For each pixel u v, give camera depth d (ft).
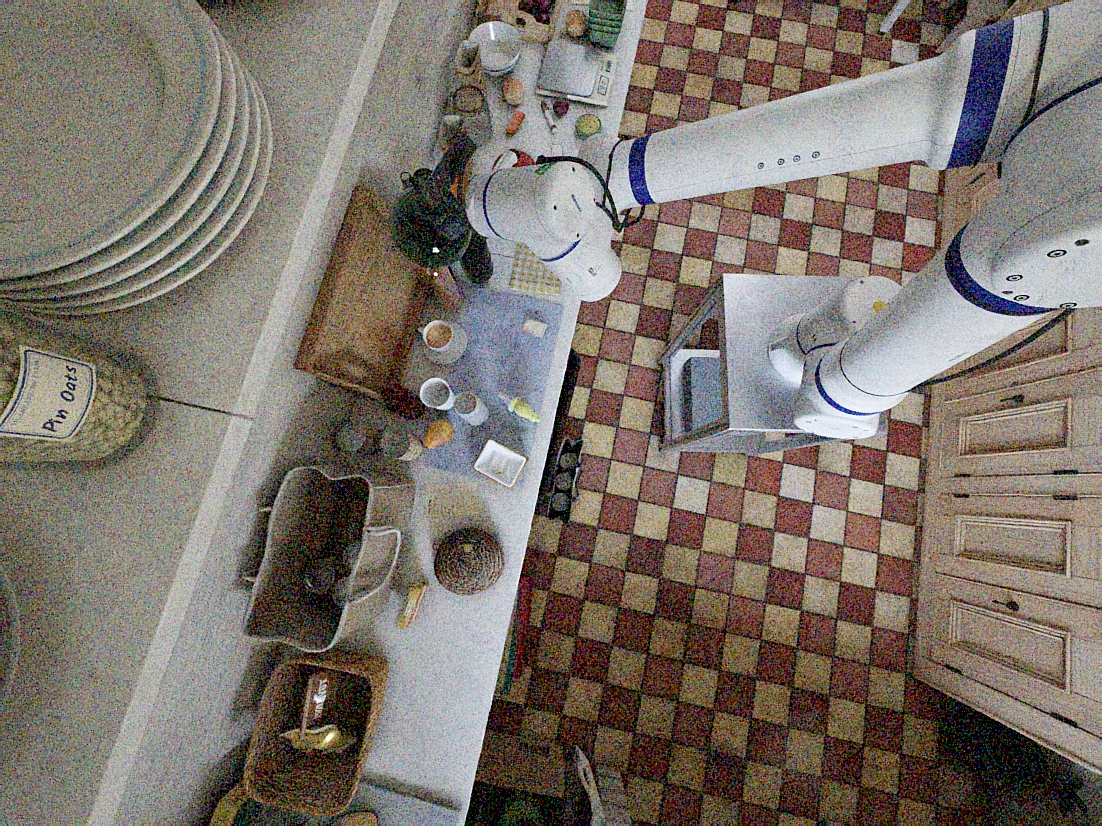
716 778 5.563
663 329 6.653
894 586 5.990
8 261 0.876
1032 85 1.278
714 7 7.743
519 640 5.624
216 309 1.122
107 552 1.013
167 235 0.980
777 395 3.778
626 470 6.265
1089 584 4.145
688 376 5.786
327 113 1.229
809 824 5.475
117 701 0.957
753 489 6.222
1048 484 4.674
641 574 6.019
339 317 3.204
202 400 1.079
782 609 5.931
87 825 0.916
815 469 6.285
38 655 0.973
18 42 1.034
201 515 1.037
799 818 5.488
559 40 4.540
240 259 1.147
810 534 6.115
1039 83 1.280
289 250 1.152
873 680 5.776
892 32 7.667
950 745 5.481
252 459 2.727
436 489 3.701
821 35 7.640
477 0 4.599
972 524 5.451
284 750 3.179
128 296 1.046
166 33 0.986
